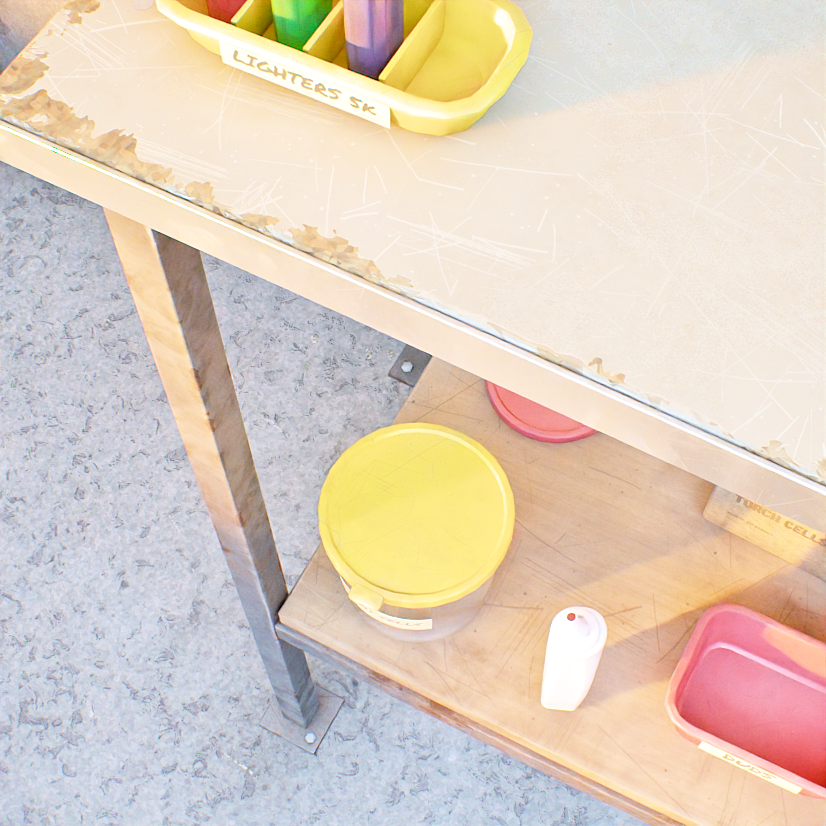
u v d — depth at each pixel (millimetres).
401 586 861
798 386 414
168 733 1246
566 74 475
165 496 1362
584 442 1033
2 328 1458
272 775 1227
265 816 1209
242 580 921
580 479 1019
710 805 900
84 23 489
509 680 945
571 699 893
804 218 445
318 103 469
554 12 489
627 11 489
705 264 436
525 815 1208
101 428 1399
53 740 1242
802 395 413
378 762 1233
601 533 998
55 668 1276
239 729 1248
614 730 927
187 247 590
